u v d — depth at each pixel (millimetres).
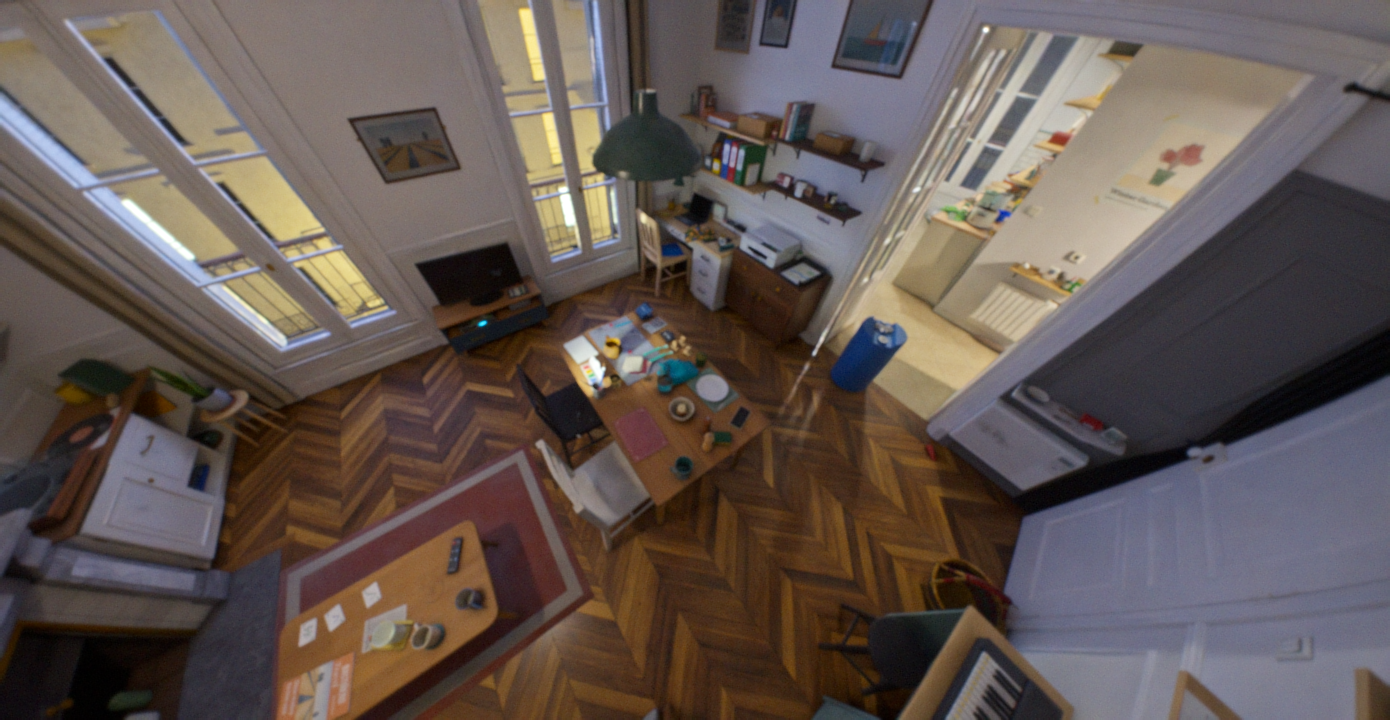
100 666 1419
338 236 2248
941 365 3106
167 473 1836
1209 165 1859
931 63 1673
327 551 1957
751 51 2475
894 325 2537
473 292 2833
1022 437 1961
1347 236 914
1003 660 1113
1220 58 1665
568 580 1895
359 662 1322
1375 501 766
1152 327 1407
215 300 2069
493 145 2408
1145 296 1381
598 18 2315
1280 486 1020
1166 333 1377
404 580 1529
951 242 3338
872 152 2012
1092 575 1459
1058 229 2582
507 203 2739
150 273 1814
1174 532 1265
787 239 2799
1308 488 941
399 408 2682
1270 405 1169
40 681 1110
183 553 1716
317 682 1268
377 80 1873
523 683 1593
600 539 2052
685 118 3003
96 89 1347
